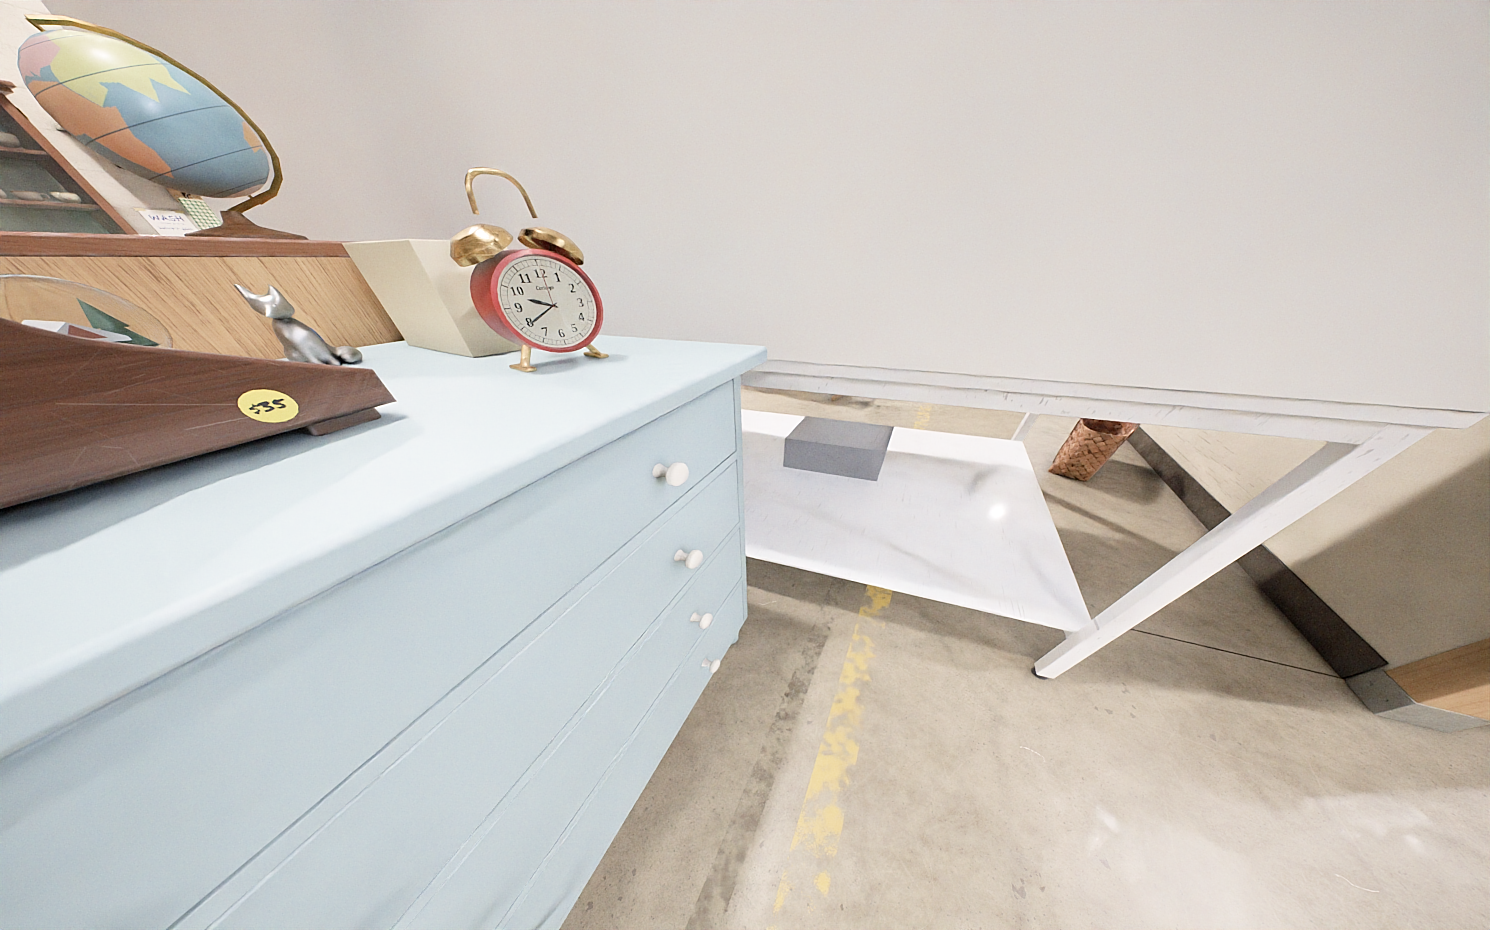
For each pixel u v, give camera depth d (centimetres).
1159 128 32.7
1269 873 65.0
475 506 19.8
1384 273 34.1
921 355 51.5
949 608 114.5
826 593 119.9
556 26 41.0
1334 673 96.1
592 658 39.9
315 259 44.3
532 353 45.0
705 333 59.7
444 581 22.9
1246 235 35.2
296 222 71.8
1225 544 56.8
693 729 85.3
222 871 17.6
